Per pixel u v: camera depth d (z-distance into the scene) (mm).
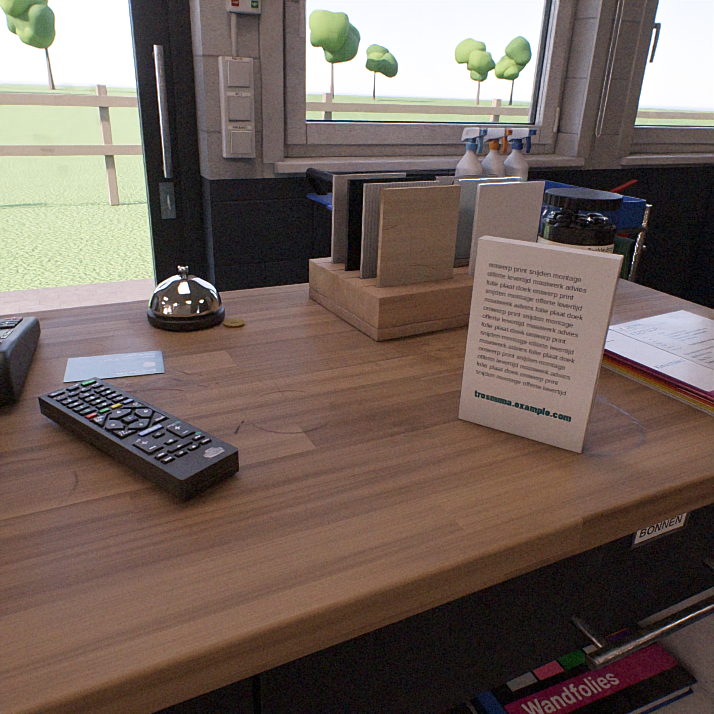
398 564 356
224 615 318
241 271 1816
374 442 478
